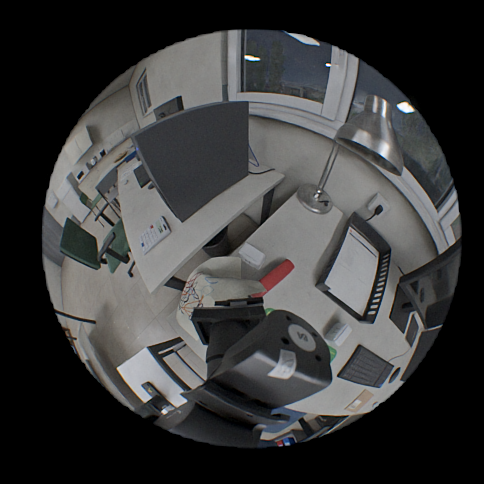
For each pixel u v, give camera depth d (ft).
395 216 1.086
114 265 2.026
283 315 0.283
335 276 1.174
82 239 1.266
